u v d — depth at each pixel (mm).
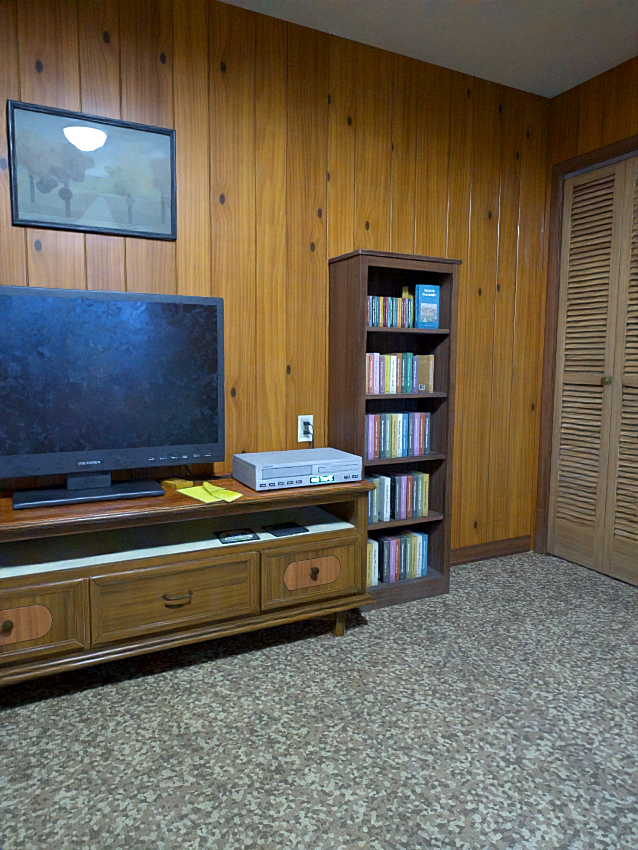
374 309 2365
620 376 2725
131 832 1290
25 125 1943
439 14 2284
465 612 2428
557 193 2980
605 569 2837
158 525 2199
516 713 1735
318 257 2495
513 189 2953
